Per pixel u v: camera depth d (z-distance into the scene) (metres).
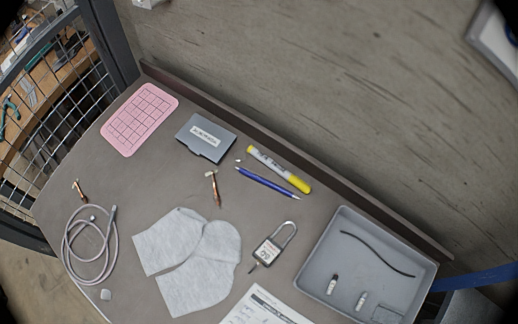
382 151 0.415
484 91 0.203
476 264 0.433
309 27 0.314
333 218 0.453
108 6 0.439
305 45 0.345
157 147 0.547
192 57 0.543
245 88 0.524
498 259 0.358
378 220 0.492
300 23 0.317
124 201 0.495
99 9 0.423
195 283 0.436
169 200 0.501
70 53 0.716
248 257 0.463
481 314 0.359
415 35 0.224
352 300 0.427
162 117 0.575
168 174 0.523
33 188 1.420
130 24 0.570
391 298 0.425
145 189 0.508
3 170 0.557
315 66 0.367
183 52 0.546
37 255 1.224
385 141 0.393
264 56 0.415
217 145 0.534
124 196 0.499
